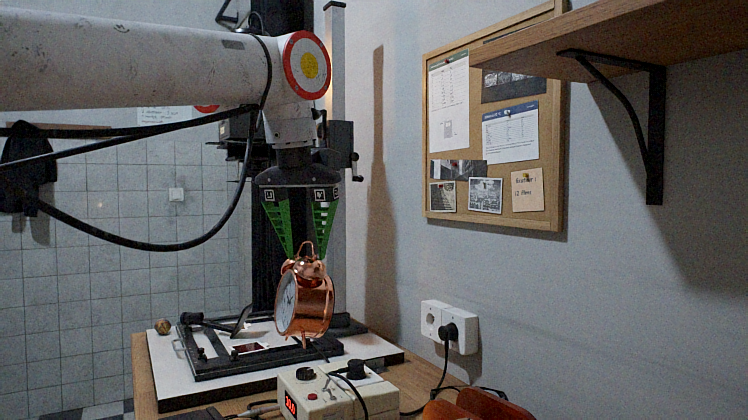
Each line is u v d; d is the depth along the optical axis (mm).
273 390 1025
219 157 2973
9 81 334
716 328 611
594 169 762
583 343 789
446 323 1063
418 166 1212
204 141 2927
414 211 1234
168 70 425
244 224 2960
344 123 1302
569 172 805
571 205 803
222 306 3024
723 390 606
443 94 1090
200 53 450
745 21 474
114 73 389
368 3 1428
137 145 2756
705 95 615
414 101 1220
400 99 1281
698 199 626
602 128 747
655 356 682
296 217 1813
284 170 745
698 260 628
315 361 1116
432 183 1135
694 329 635
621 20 470
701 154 621
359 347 1211
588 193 773
